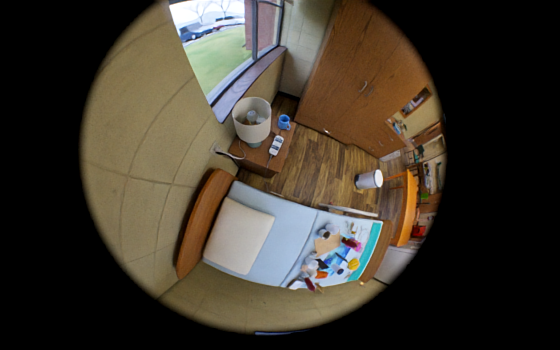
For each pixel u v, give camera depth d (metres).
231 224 0.591
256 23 0.430
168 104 0.216
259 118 0.781
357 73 0.566
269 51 0.897
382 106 0.633
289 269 0.537
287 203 0.763
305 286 0.429
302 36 0.790
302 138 1.579
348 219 0.690
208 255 0.487
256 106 0.587
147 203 0.200
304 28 0.677
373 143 1.248
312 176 1.376
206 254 0.492
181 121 0.293
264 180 1.342
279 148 0.771
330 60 0.612
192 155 0.413
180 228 0.403
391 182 1.313
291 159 1.454
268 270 0.534
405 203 0.504
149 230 0.189
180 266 0.254
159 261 0.186
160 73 0.143
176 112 0.257
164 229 0.277
